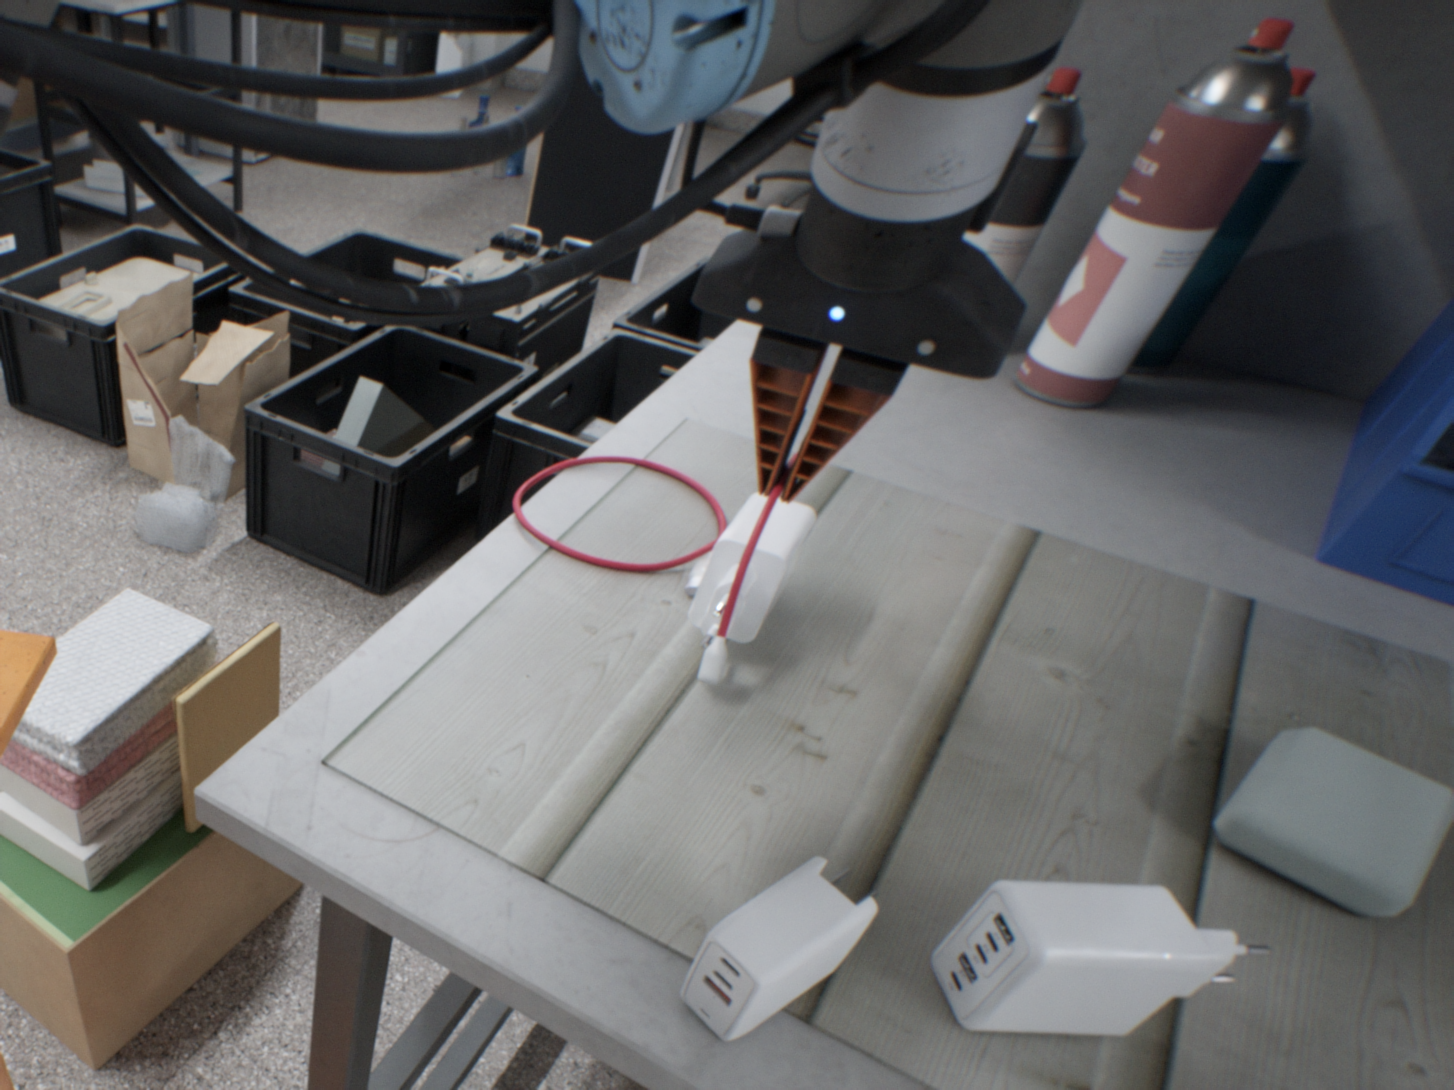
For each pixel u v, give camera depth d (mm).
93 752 1180
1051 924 363
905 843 463
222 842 1413
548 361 2585
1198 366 830
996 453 720
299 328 2546
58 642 1261
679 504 657
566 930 428
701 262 2821
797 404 456
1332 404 789
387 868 448
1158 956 357
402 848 457
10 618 2178
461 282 2388
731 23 269
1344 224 747
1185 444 738
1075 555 629
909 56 274
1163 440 741
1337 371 794
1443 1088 387
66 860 1291
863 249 373
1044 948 357
